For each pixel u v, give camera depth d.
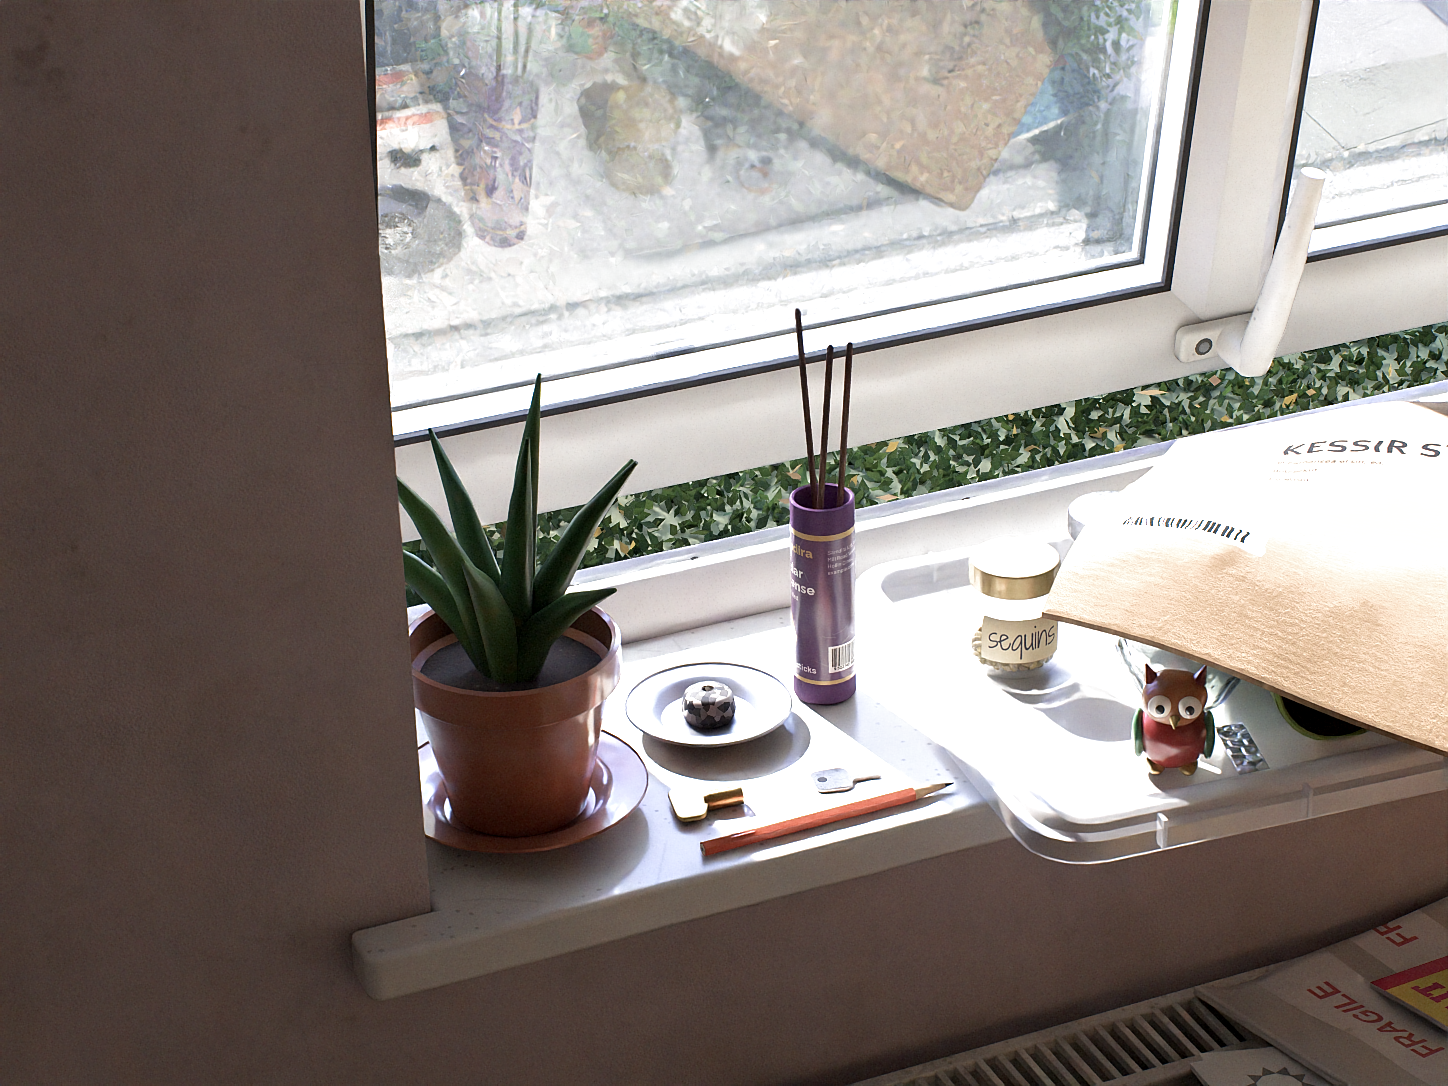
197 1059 1.541
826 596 1.683
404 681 1.502
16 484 1.389
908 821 1.614
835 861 1.603
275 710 1.482
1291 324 2.027
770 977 1.655
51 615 1.419
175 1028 1.529
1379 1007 1.710
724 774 1.656
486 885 1.573
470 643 1.578
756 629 1.787
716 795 1.622
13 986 1.486
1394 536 1.692
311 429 1.432
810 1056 1.686
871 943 1.672
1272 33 1.892
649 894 1.567
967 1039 1.724
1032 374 1.966
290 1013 1.551
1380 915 1.806
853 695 1.721
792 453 1.926
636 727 1.674
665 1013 1.638
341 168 1.389
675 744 1.683
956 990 1.707
